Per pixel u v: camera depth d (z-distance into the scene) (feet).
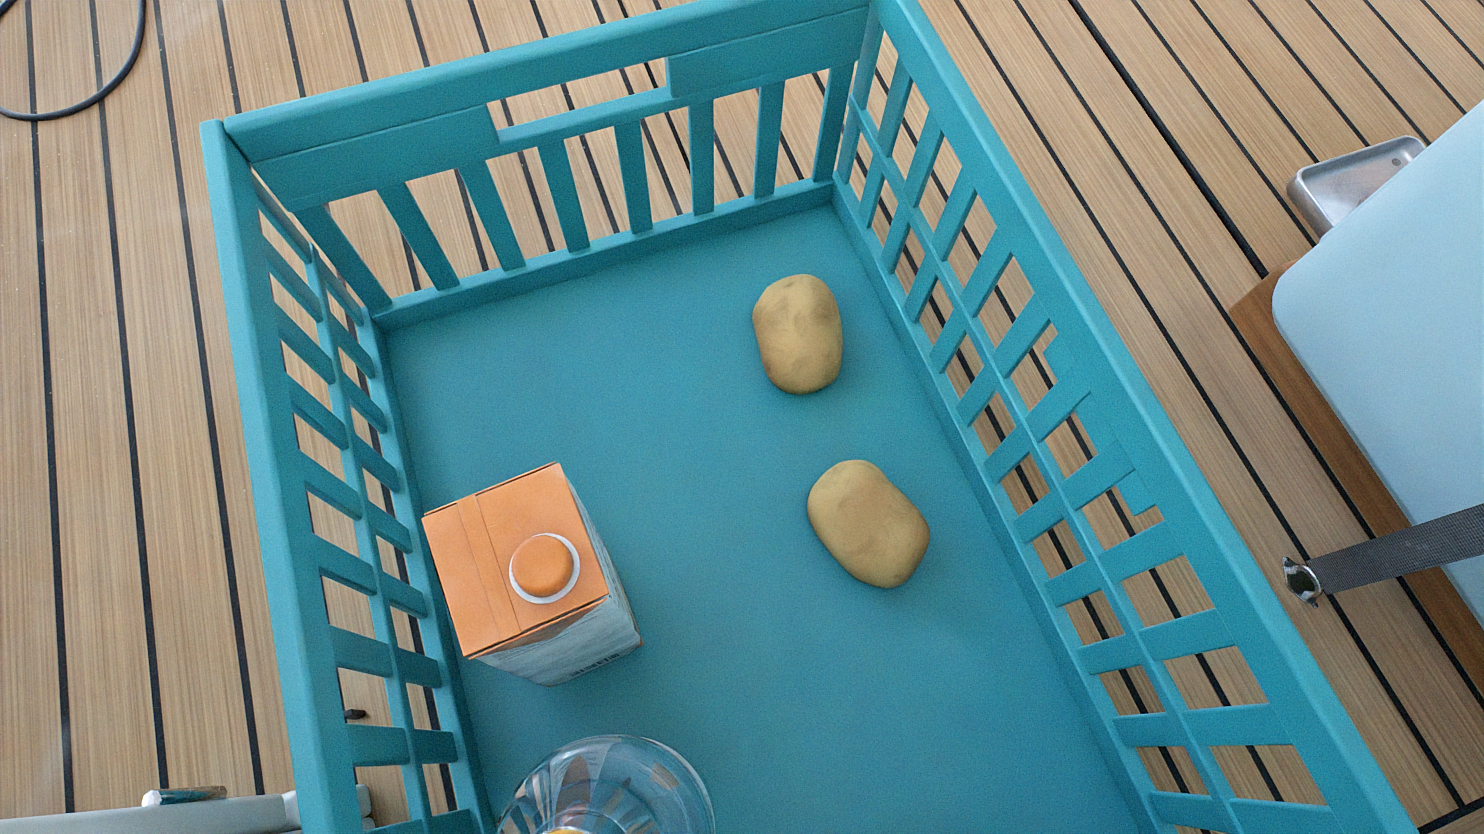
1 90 2.424
